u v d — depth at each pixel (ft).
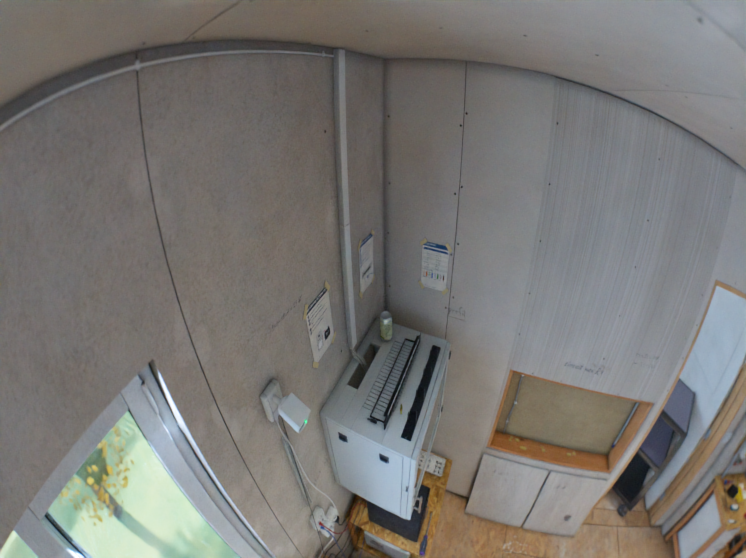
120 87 0.842
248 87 1.770
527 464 5.604
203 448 1.748
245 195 1.979
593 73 1.978
